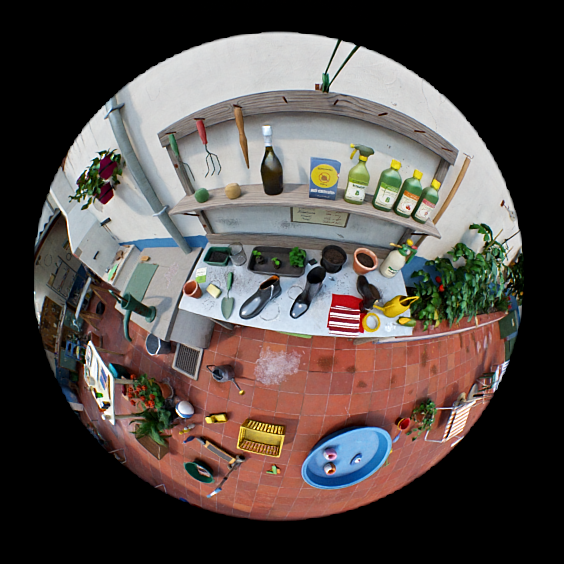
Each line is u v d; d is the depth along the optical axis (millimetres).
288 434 884
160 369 1238
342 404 1012
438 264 768
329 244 894
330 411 989
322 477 442
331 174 434
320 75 147
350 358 1265
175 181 637
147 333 1491
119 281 1143
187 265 1116
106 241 1120
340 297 780
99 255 1024
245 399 1121
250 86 216
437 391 718
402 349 1195
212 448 698
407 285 1183
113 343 1336
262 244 1004
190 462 464
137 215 881
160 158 476
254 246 1017
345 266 883
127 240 1266
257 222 904
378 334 646
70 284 1141
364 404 963
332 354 1314
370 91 147
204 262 983
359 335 661
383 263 796
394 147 326
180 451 597
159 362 1287
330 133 379
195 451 656
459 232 466
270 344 1425
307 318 738
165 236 1134
